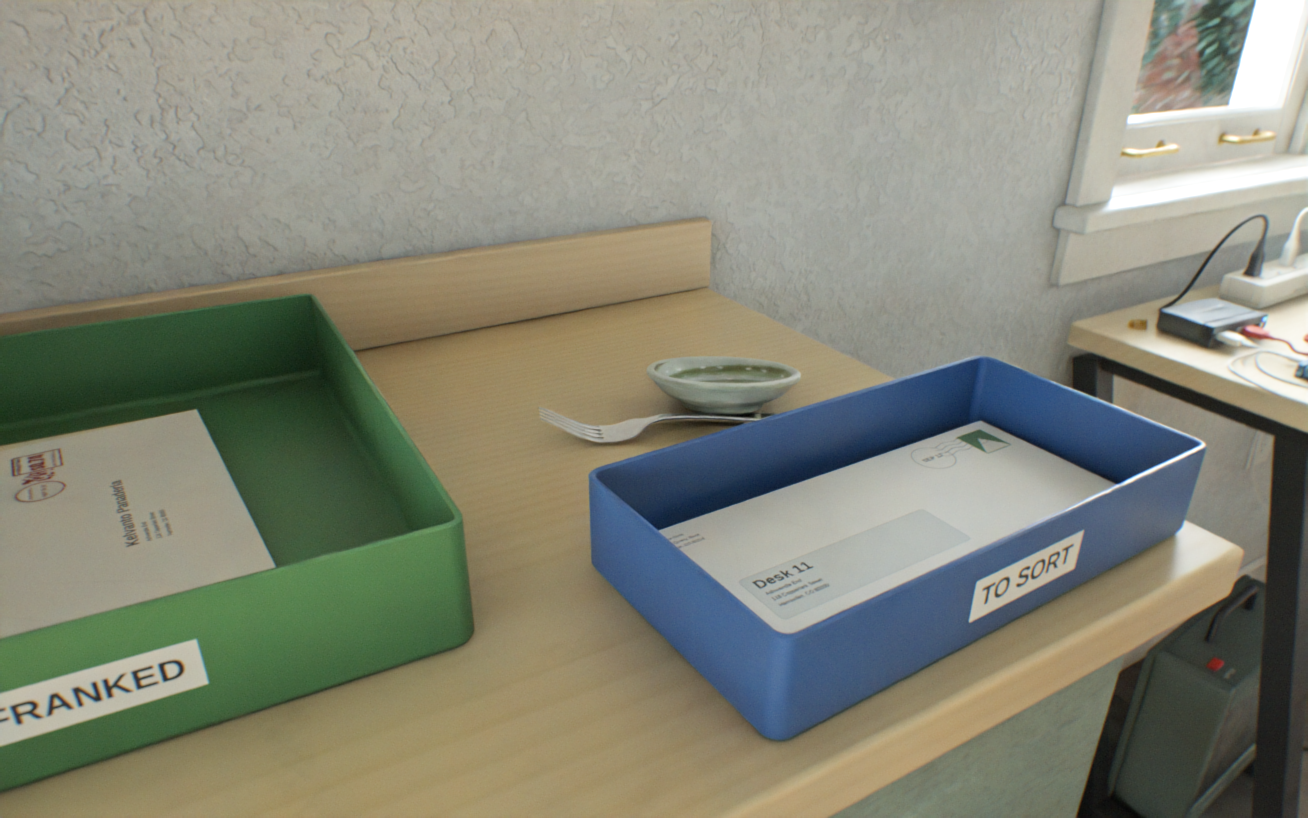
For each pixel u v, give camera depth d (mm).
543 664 368
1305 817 1349
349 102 621
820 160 851
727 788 313
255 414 564
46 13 519
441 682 358
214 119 582
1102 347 1074
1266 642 1033
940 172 938
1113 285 1178
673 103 749
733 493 466
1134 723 1278
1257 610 1312
